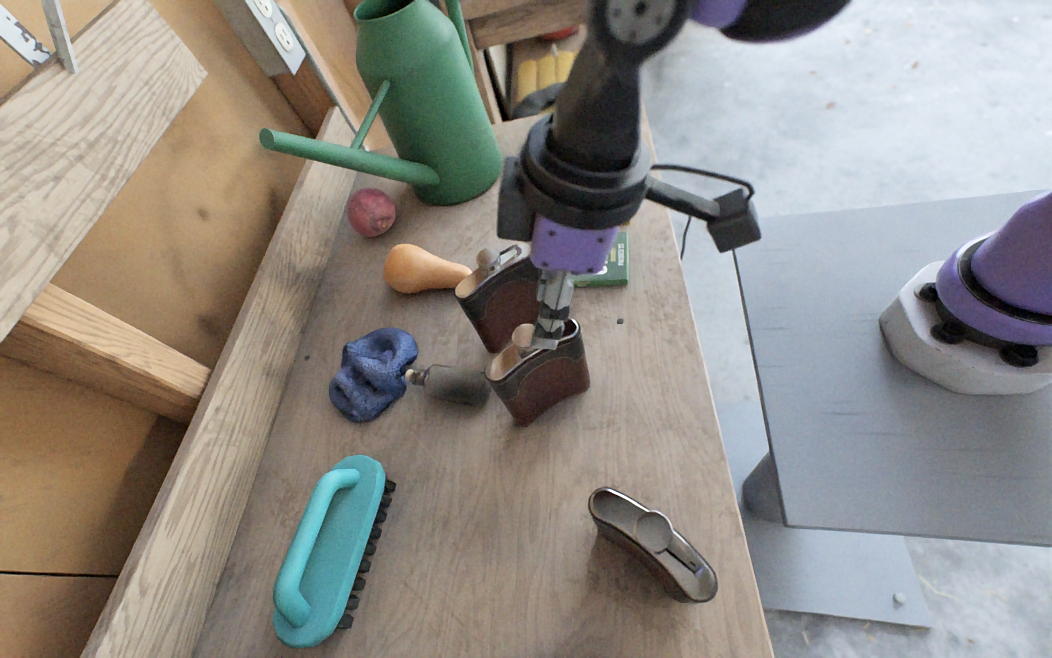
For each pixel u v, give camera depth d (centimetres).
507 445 46.0
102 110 39.4
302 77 76.1
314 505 38.2
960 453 42.0
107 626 35.8
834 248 56.6
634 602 36.4
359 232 65.7
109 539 45.7
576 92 17.9
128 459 48.0
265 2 57.6
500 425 47.4
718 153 185.5
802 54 207.6
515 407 42.1
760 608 34.4
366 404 49.8
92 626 43.8
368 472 43.3
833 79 193.8
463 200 67.8
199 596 42.8
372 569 42.4
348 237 70.2
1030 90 166.3
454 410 49.5
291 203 62.5
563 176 19.9
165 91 45.3
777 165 174.7
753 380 131.7
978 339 42.1
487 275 43.6
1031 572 97.1
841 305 52.3
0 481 38.6
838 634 98.1
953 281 40.6
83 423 44.5
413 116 56.6
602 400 46.3
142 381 43.7
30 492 40.3
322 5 94.1
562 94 19.6
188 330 56.1
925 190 153.5
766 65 209.4
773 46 215.9
